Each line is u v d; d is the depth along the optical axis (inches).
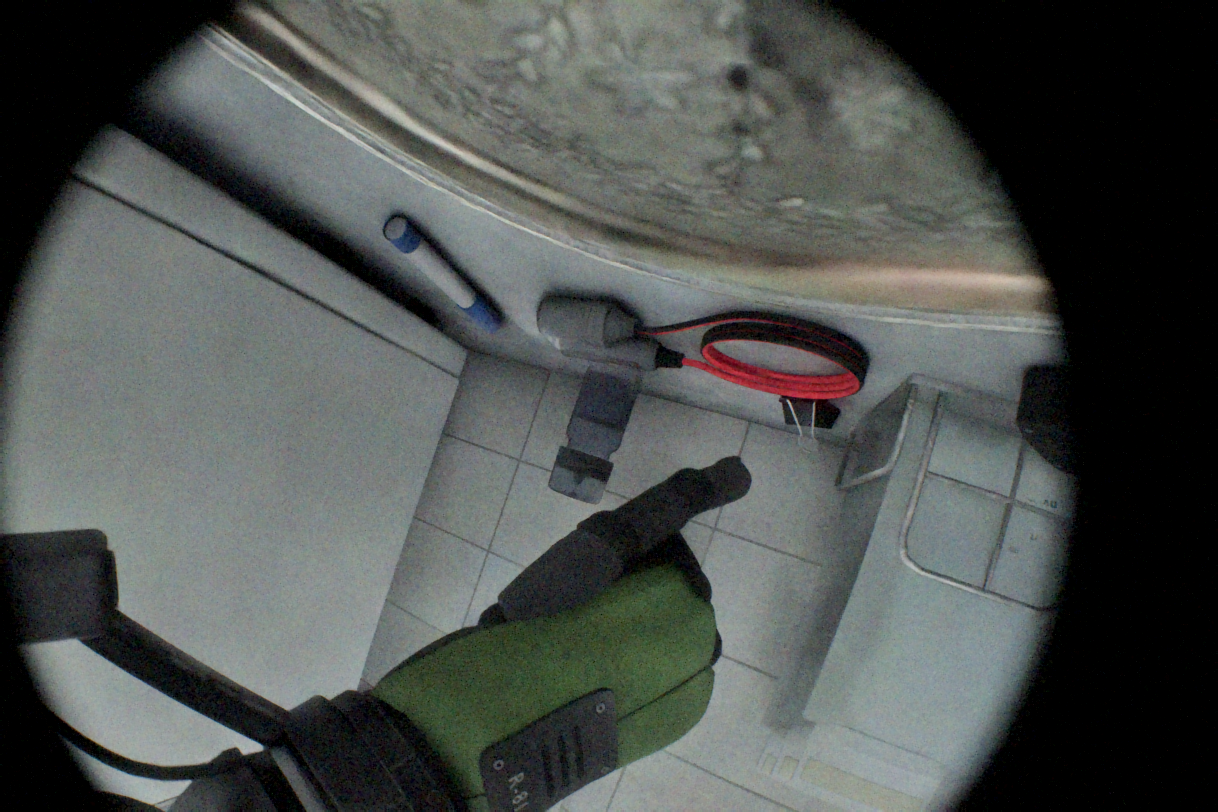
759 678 14.99
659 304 9.27
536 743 4.55
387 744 4.04
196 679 3.59
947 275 4.90
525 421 19.46
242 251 9.37
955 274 4.82
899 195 4.16
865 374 8.11
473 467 20.13
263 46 4.54
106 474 8.25
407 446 16.18
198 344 9.18
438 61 4.58
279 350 10.92
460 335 18.75
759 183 4.87
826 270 5.87
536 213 6.77
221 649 11.75
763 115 3.94
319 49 4.76
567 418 18.77
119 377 8.00
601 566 5.63
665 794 15.56
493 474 19.72
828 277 5.91
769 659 14.96
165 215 7.83
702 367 10.83
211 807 3.41
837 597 10.30
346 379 13.00
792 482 15.40
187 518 10.04
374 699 4.67
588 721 4.86
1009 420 7.54
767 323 7.83
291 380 11.47
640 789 15.90
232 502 10.97
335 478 13.74
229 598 11.60
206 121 7.14
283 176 8.76
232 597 11.68
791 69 3.34
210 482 10.32
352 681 17.33
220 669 11.87
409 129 5.85
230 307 9.54
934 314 5.28
